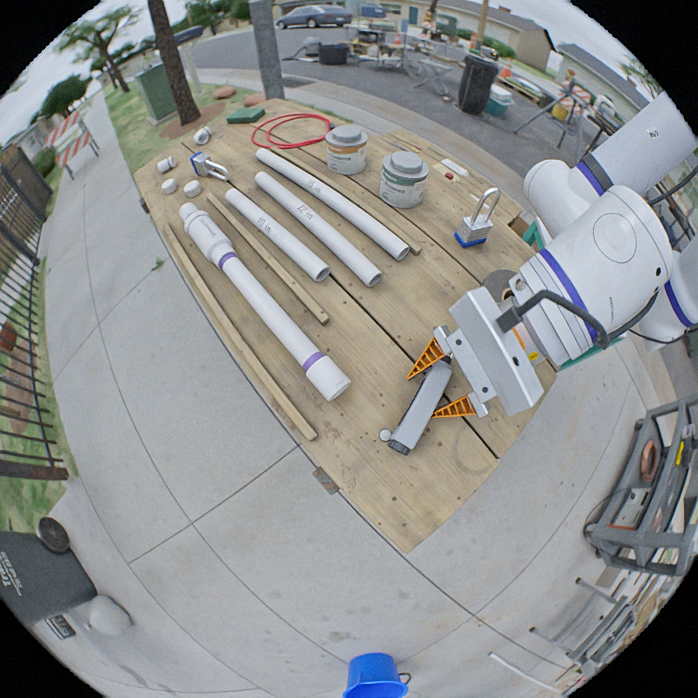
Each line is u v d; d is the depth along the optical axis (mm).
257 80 2409
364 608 794
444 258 394
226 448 1034
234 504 960
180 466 1006
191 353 1164
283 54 3129
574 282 151
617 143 121
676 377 1000
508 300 223
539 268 180
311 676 616
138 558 836
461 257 395
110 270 1359
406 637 715
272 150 486
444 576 828
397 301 372
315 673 628
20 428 1001
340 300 374
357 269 366
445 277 384
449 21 1340
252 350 356
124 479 972
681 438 454
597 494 854
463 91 1713
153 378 1130
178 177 494
